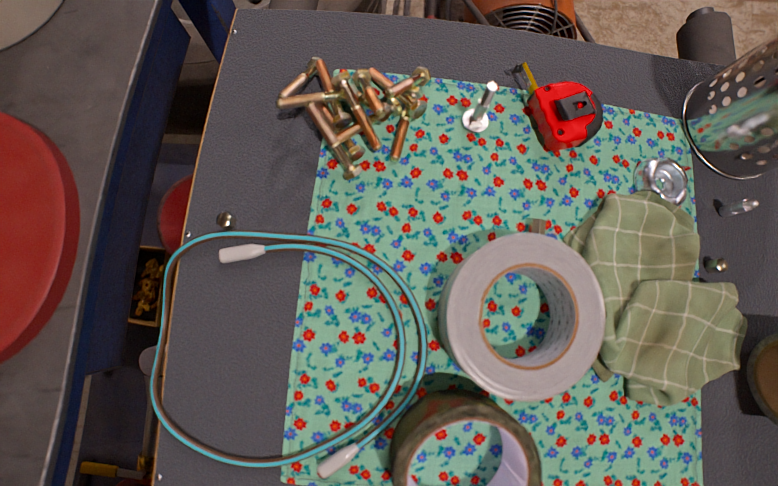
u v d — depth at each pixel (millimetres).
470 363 274
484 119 356
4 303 235
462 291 283
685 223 340
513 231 342
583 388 317
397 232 340
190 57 933
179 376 314
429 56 375
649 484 302
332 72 369
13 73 283
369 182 348
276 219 341
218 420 308
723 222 349
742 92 369
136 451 897
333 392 314
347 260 327
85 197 264
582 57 380
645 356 299
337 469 292
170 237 840
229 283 330
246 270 332
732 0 1389
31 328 236
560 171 354
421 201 346
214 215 341
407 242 339
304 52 373
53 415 235
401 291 331
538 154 356
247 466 295
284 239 331
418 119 360
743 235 347
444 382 317
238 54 372
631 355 306
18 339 232
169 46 457
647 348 302
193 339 320
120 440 901
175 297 327
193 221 339
